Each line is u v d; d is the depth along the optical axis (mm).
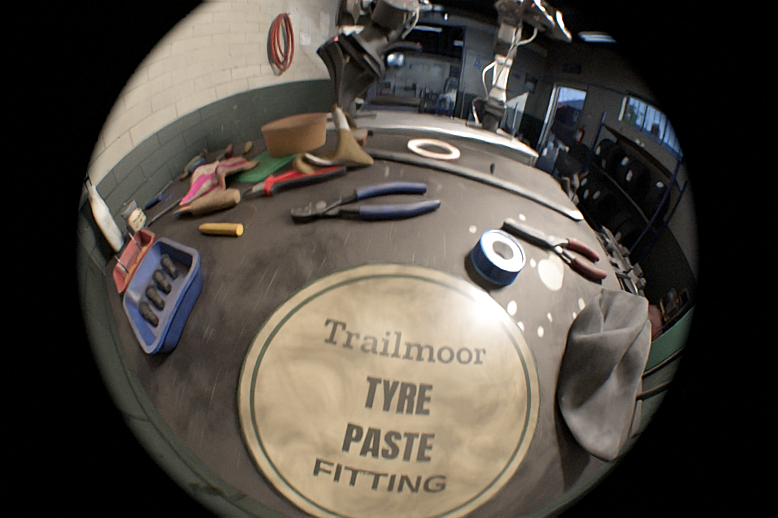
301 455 57
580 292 147
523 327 127
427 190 246
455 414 78
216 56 255
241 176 279
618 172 1026
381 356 102
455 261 170
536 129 3619
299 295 124
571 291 148
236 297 133
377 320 116
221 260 157
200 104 349
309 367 93
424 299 127
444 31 3873
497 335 109
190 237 177
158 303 96
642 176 705
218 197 197
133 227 159
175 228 190
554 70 1926
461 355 102
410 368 97
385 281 135
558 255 183
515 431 64
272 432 63
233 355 101
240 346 107
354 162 261
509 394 82
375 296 127
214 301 127
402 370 96
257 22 281
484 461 54
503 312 120
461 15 1858
